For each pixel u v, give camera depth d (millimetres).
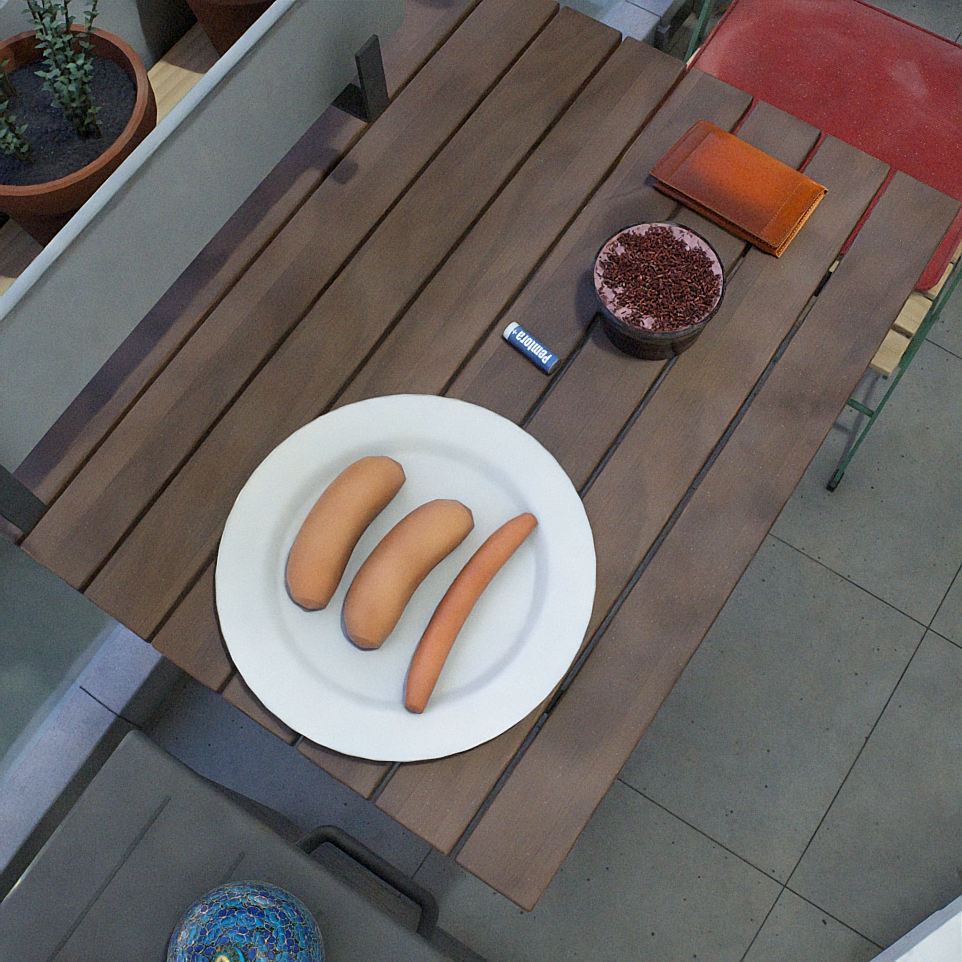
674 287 843
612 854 1444
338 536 798
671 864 1437
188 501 855
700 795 1467
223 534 825
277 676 787
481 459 843
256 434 873
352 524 804
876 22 1307
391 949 892
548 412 871
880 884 1416
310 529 798
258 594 809
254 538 824
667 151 954
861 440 1538
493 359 888
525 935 1413
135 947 899
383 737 769
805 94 1259
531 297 907
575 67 990
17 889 918
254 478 840
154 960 895
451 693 786
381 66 801
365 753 766
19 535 851
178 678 1539
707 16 1347
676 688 1519
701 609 811
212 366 895
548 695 775
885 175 939
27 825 1386
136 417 882
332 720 775
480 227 932
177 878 918
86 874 921
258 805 1288
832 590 1558
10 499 691
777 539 1588
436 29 1011
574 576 805
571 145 959
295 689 783
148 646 1464
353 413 857
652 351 864
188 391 888
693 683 1520
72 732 1427
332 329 903
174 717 1530
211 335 905
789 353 882
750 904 1415
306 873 916
